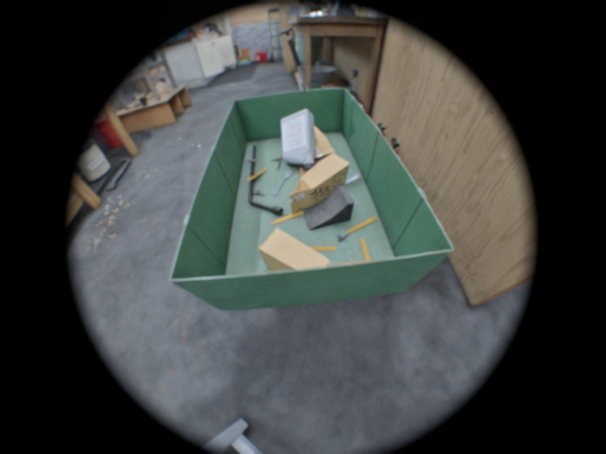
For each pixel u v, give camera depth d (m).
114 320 0.750
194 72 2.930
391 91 1.158
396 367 0.627
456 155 0.737
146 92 2.136
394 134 1.234
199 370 0.645
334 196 0.641
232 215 0.709
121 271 0.908
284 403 0.582
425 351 0.648
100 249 1.003
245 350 0.691
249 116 0.908
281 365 0.657
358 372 0.629
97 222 1.150
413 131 1.018
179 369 0.644
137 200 1.251
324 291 0.432
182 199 1.214
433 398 0.549
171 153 1.613
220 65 3.184
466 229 0.736
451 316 0.713
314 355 0.674
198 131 1.842
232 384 0.619
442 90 0.727
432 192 0.941
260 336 0.721
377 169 0.626
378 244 0.606
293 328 0.735
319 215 0.656
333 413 0.556
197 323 0.753
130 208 1.205
